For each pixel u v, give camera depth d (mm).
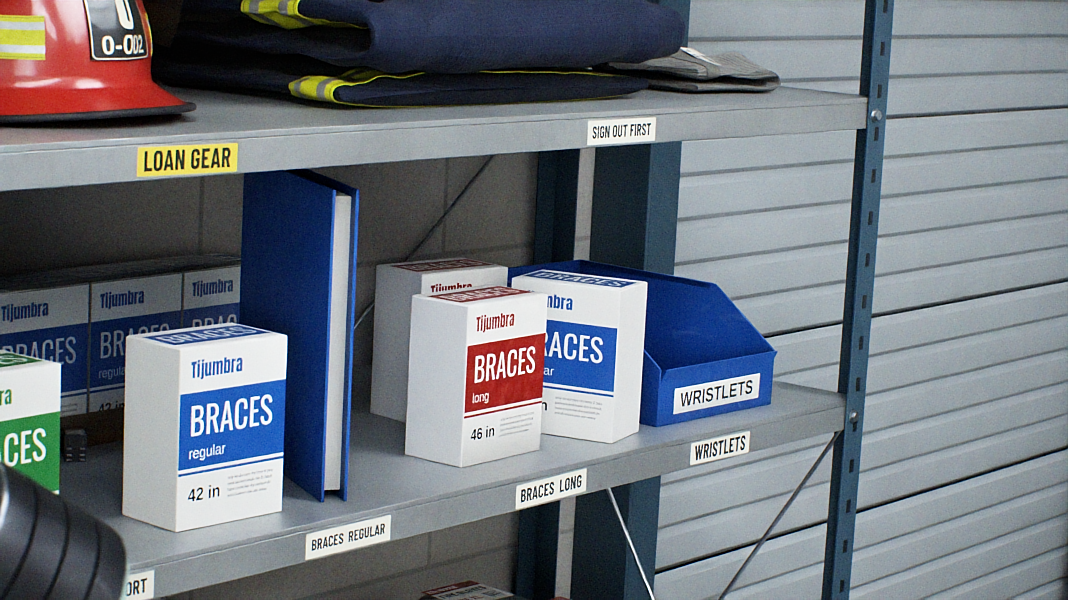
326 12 2229
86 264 2549
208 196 2671
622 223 3174
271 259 2340
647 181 3141
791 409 2753
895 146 3701
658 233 3172
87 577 1115
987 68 3908
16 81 1979
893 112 3700
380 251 2900
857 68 3602
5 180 1830
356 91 2250
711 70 2669
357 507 2214
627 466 2505
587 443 2527
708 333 2824
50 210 2500
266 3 2284
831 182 3574
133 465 2124
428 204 2954
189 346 2079
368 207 2873
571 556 3284
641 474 2526
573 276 2577
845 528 2856
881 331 3730
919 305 3831
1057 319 4204
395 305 2575
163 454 2094
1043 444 4219
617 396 2528
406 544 3016
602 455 2475
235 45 2344
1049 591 4308
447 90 2326
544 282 2537
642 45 2481
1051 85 4089
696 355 2839
